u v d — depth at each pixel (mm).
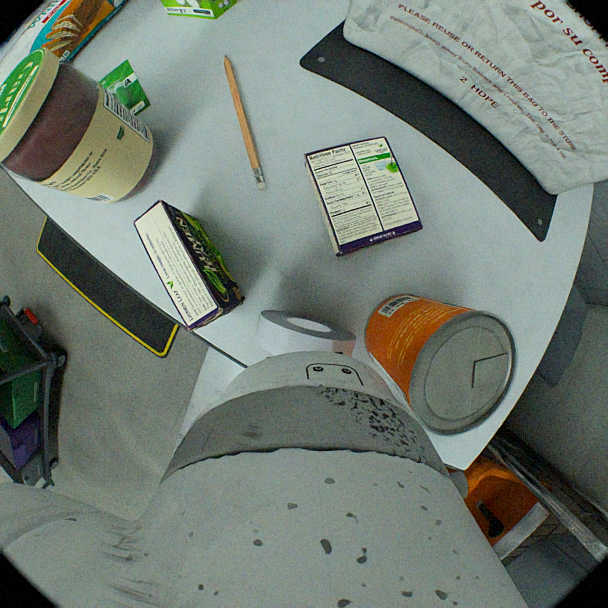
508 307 236
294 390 57
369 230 198
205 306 159
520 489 604
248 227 225
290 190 223
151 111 210
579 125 109
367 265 230
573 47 53
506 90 143
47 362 909
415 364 125
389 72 206
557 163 169
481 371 128
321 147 219
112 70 199
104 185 164
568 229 228
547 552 177
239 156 219
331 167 194
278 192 223
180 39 198
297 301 232
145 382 1166
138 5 181
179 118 212
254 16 197
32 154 85
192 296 159
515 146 198
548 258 232
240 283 230
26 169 91
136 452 1210
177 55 202
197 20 195
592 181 143
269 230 226
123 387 1168
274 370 95
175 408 1180
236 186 221
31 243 1075
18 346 866
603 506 264
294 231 226
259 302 232
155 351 1143
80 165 125
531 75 108
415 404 130
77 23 131
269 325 173
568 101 100
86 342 1142
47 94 67
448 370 128
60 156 105
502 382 130
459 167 222
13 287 1097
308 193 223
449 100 209
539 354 243
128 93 192
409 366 133
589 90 72
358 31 176
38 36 94
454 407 131
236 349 236
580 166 144
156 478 1230
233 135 216
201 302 159
